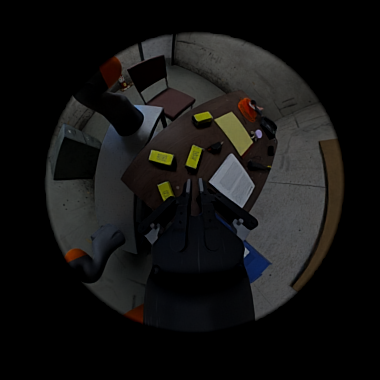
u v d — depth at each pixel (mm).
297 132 311
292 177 298
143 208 704
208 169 343
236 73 487
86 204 376
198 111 304
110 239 252
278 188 376
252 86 569
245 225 55
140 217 646
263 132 442
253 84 518
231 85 805
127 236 374
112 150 311
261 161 441
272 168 518
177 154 305
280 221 250
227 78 688
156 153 251
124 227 367
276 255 152
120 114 188
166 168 299
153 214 69
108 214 329
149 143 271
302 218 140
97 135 576
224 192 347
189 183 115
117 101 129
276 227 251
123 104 162
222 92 1048
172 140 293
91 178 622
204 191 95
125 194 363
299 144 283
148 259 597
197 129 313
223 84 874
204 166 337
